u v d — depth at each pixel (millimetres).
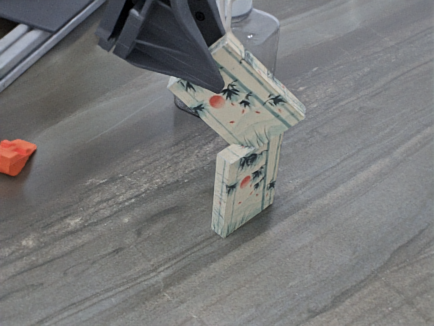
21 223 714
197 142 806
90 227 715
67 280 670
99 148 791
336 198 759
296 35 955
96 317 645
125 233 712
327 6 1007
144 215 729
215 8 617
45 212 725
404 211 752
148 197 746
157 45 599
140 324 642
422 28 982
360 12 1001
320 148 810
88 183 755
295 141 816
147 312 651
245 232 721
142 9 570
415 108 866
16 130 804
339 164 794
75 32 934
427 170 795
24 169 764
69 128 810
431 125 847
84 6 911
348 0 1020
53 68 881
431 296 680
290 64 912
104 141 799
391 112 859
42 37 882
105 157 782
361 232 729
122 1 572
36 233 706
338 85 888
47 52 902
